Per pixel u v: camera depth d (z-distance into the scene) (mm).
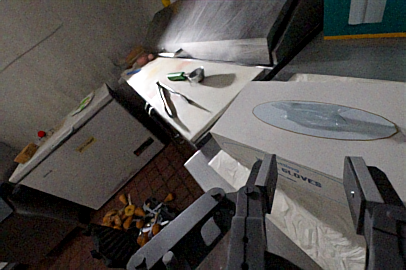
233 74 428
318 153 163
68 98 1836
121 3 1719
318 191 187
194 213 85
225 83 421
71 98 1850
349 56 296
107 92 1446
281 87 244
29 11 1438
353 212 80
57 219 1551
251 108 249
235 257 56
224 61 530
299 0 342
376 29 282
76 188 1635
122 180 1860
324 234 173
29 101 1686
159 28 1007
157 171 1794
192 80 489
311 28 388
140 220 1242
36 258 1613
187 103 459
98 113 1448
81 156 1530
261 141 205
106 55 1843
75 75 1781
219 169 291
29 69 1588
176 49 769
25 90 1637
